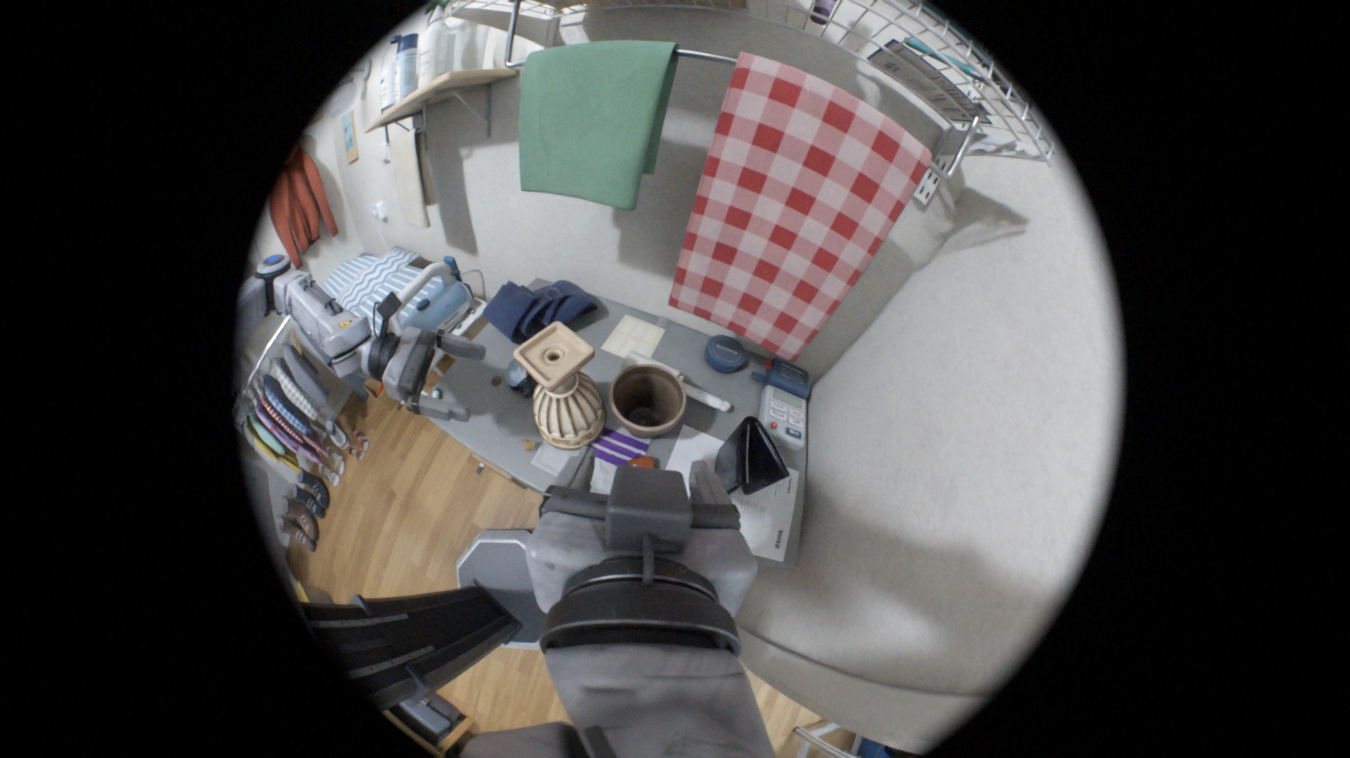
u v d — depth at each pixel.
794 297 0.309
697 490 0.179
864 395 0.418
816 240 0.247
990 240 0.151
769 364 0.551
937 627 0.092
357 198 0.406
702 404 0.504
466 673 0.378
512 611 0.550
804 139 0.170
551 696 0.463
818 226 0.235
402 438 0.923
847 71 0.143
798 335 0.344
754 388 0.557
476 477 0.985
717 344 0.564
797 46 0.138
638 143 0.211
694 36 0.161
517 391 0.430
